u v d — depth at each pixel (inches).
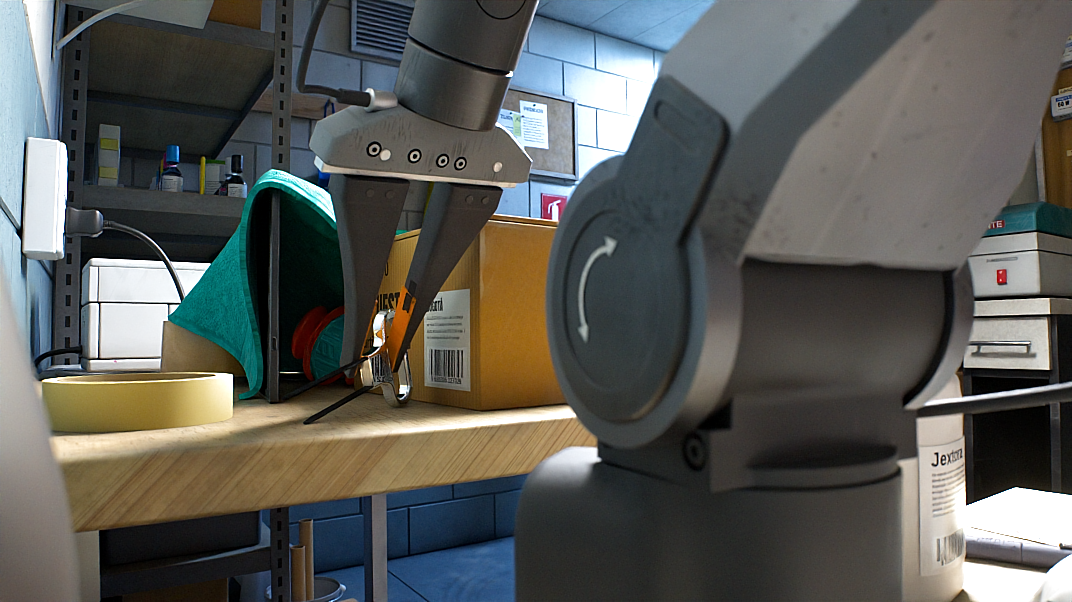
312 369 23.75
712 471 5.13
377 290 14.95
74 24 48.01
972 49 4.33
